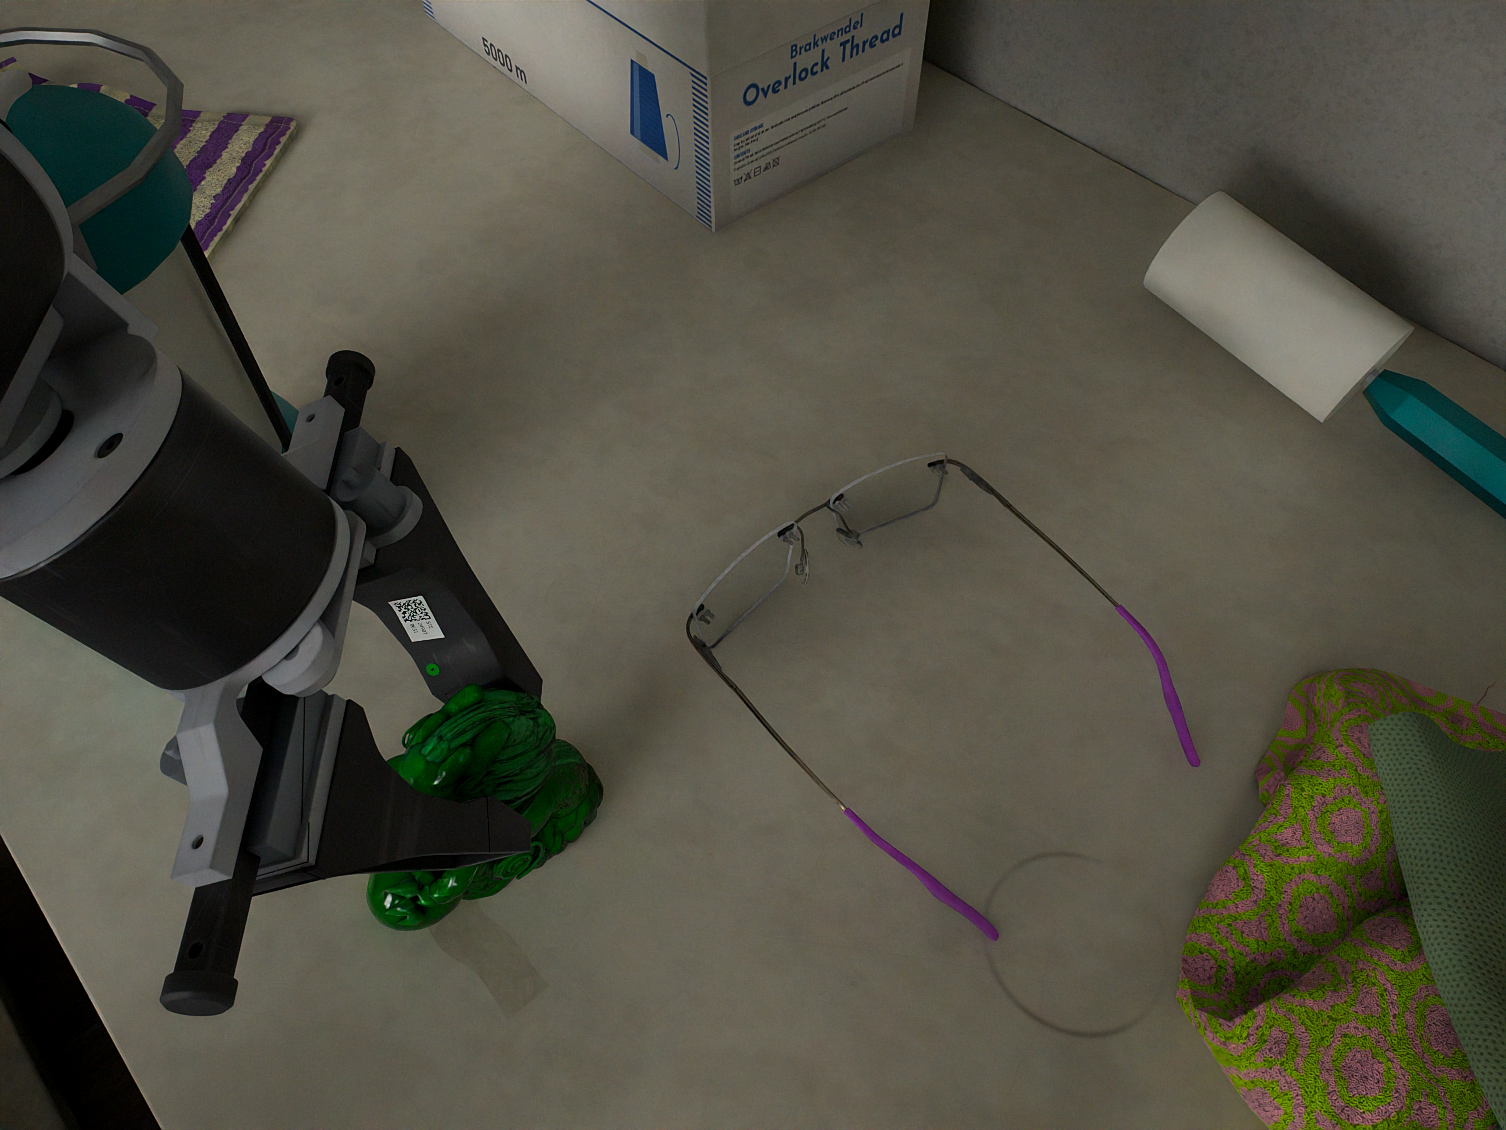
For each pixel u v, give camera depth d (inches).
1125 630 16.76
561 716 15.84
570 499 18.22
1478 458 17.64
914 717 15.86
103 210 11.32
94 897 14.24
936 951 13.90
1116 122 23.47
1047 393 19.74
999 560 17.53
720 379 19.89
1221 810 15.05
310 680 9.23
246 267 21.65
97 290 8.79
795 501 18.22
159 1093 12.88
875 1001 13.54
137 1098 40.28
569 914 14.15
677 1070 13.06
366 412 19.36
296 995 13.54
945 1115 12.79
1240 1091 12.48
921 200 23.05
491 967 13.75
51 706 15.88
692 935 14.00
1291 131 20.77
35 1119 38.24
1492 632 16.78
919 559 17.53
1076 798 15.14
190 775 9.05
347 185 23.24
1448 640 16.69
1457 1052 12.32
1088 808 15.05
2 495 8.21
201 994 8.16
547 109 24.96
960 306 21.10
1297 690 15.92
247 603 8.92
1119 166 23.81
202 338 13.29
